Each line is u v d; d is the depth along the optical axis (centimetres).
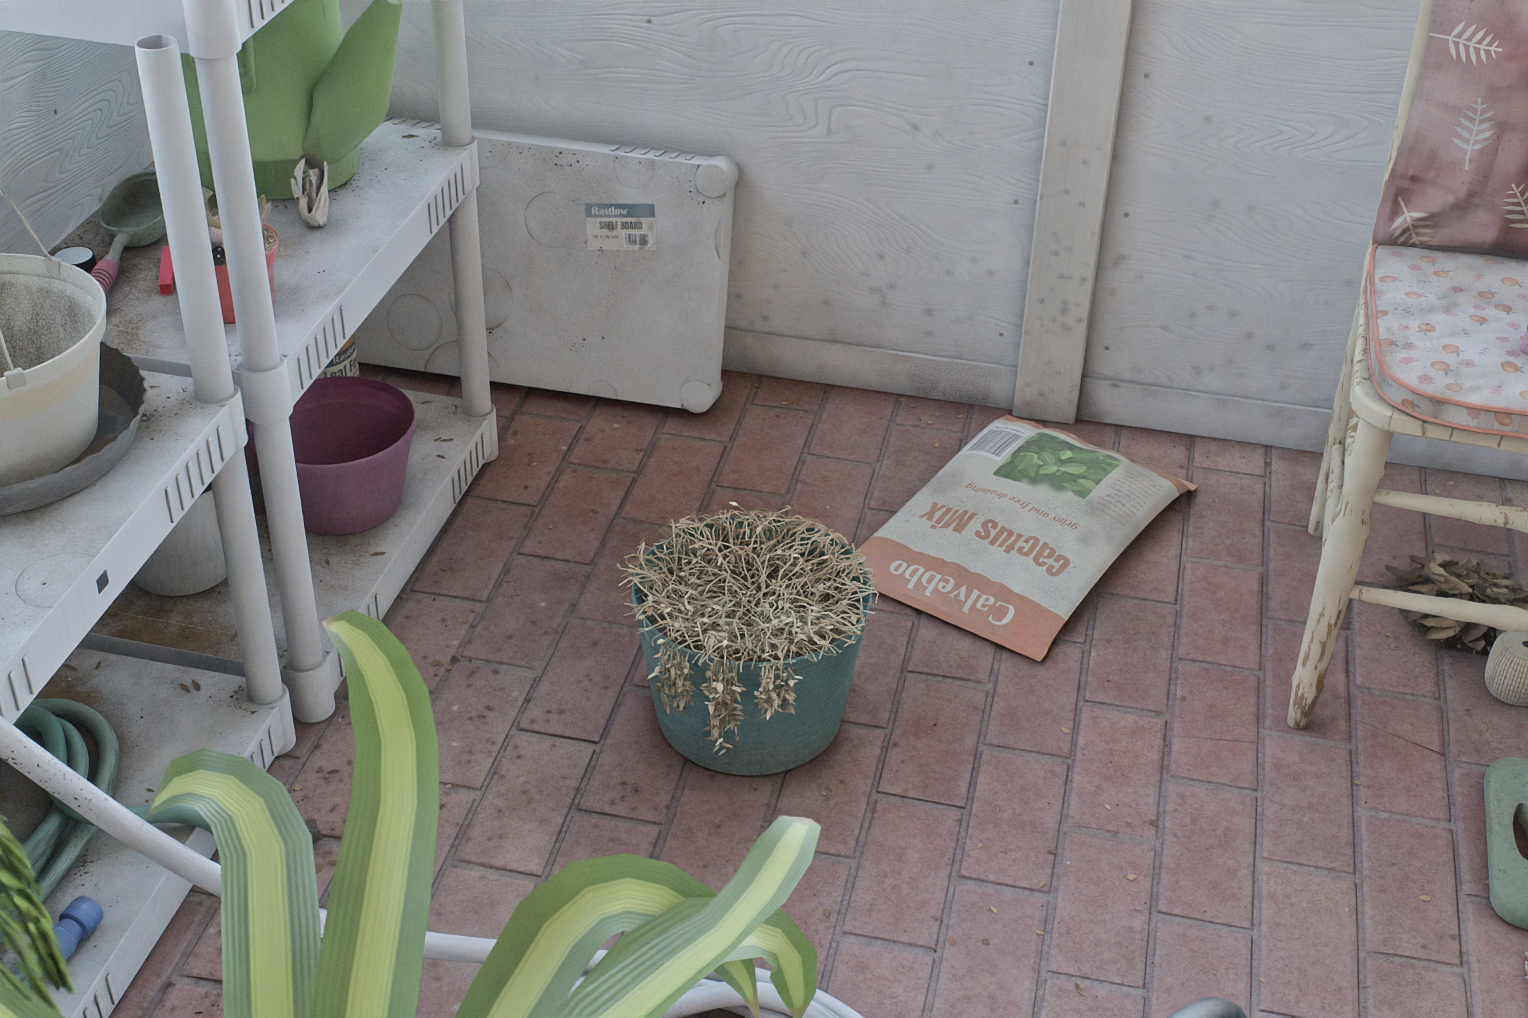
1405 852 213.2
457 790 217.8
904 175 266.7
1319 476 255.2
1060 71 250.7
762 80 263.2
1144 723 229.4
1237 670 237.8
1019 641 239.6
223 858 130.3
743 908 114.5
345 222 225.0
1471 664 239.5
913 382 284.5
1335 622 219.0
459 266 251.7
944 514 255.5
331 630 122.5
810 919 203.4
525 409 280.8
